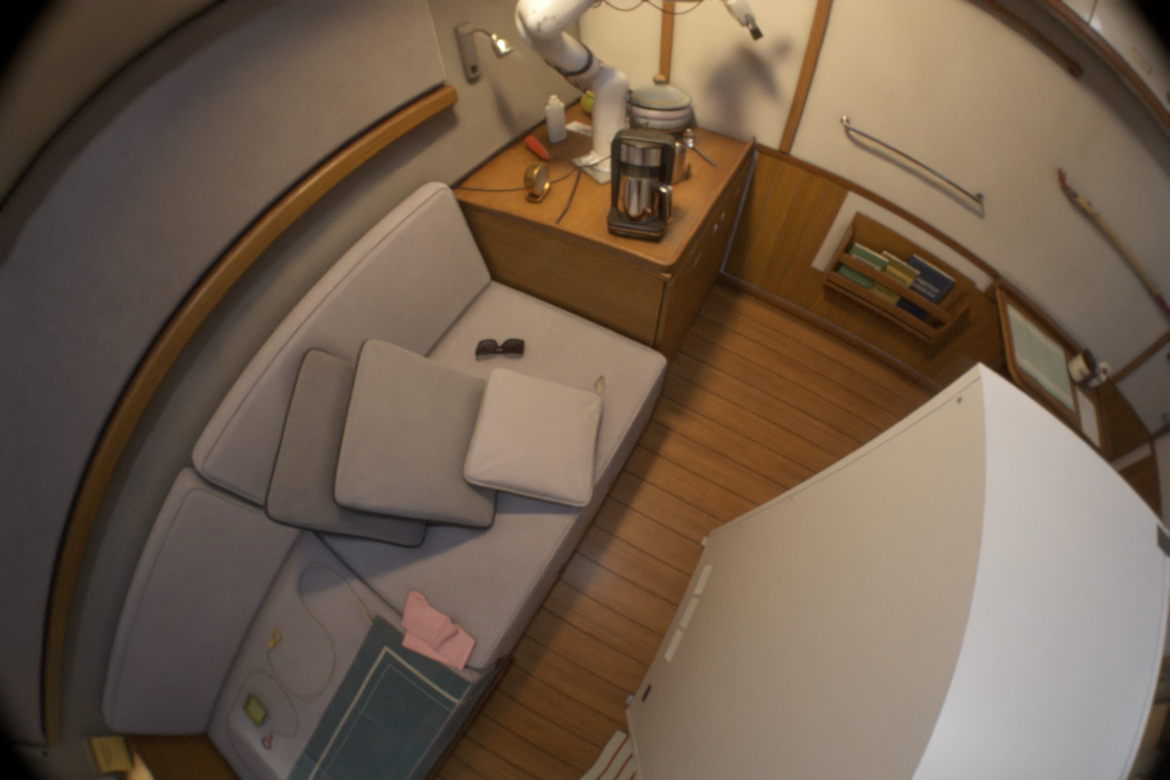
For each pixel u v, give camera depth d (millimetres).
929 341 1253
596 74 795
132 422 410
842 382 1564
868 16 558
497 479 837
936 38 477
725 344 1669
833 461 1408
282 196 588
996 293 893
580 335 1151
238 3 233
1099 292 555
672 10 841
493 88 931
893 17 512
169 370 500
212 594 630
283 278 696
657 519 1355
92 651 283
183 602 544
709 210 932
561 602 1239
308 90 475
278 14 312
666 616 1202
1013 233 741
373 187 797
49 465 226
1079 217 488
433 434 809
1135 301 416
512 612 826
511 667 1138
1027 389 715
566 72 756
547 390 945
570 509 930
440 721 695
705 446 1467
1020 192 626
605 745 1002
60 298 207
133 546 460
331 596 829
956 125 646
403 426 762
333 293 769
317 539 902
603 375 1088
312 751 615
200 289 487
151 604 454
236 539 690
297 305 756
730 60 928
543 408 919
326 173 621
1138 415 566
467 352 1143
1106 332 597
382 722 683
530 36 643
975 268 947
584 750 995
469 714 879
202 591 600
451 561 878
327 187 642
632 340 1142
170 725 430
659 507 1374
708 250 1158
